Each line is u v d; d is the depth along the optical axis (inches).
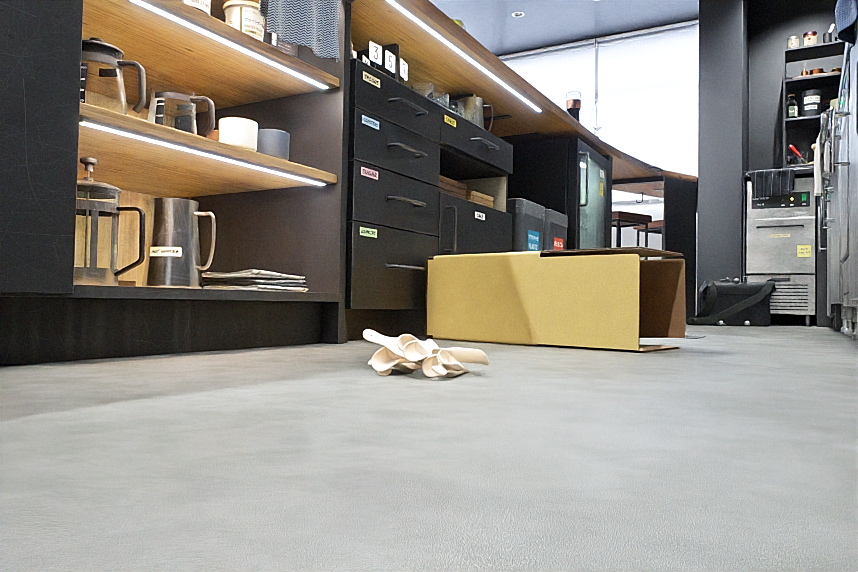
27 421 21.01
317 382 32.35
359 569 9.88
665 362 47.60
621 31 218.40
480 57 85.29
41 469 15.24
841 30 59.14
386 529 11.64
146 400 25.73
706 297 148.23
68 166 38.11
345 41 62.06
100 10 46.32
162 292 44.50
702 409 25.98
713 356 54.30
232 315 52.52
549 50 235.83
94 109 40.76
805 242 153.56
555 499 13.62
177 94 48.83
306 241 63.37
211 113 49.36
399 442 18.87
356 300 63.26
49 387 28.89
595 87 227.62
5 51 35.12
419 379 34.38
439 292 71.53
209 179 60.91
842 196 82.76
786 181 153.27
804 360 51.79
